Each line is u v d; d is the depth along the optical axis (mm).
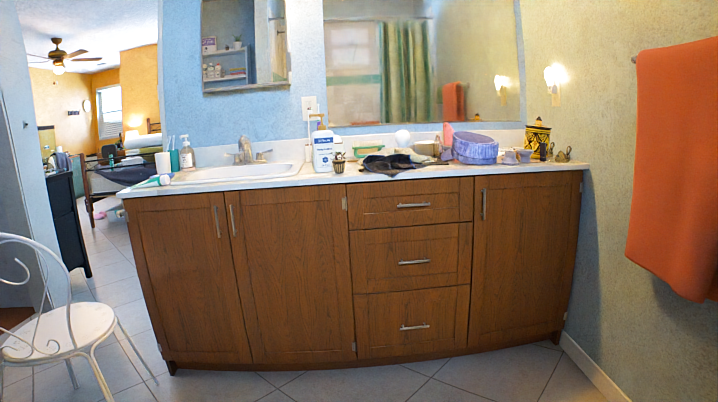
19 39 1718
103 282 2429
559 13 1398
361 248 1379
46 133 5359
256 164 1663
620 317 1151
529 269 1458
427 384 1440
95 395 1273
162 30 1636
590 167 1348
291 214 1342
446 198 1369
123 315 1980
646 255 919
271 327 1432
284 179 1308
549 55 1553
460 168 1352
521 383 1363
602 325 1261
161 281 1363
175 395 1348
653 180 882
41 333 1007
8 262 1909
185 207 1303
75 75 6142
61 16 3131
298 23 1696
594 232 1340
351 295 1416
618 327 1157
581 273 1434
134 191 1261
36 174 1855
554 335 1590
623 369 1101
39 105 5158
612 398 1129
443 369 1528
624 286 1140
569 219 1420
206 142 1783
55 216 2162
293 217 1345
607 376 1185
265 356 1453
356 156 1739
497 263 1440
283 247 1366
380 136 1819
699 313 804
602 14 1115
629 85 1050
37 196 1858
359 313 1435
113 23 3776
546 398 1246
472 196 1367
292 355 1458
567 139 1502
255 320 1414
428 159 1495
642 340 1019
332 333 1454
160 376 1462
